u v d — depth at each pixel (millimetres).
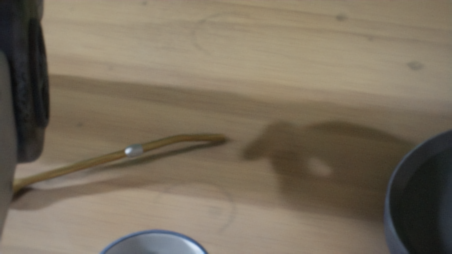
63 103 920
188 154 874
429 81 928
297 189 844
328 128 891
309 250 801
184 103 916
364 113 902
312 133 887
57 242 812
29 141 456
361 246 802
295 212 827
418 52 955
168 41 974
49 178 849
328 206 831
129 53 964
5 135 406
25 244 812
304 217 824
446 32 973
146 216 828
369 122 895
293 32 979
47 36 983
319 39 971
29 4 471
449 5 1000
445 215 797
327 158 867
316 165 862
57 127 899
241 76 938
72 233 818
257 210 830
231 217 825
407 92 919
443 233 785
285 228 816
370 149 873
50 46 973
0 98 400
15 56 442
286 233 813
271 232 814
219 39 974
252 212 828
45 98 480
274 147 877
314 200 836
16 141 440
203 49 965
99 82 937
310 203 833
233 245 806
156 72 945
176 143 883
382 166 859
